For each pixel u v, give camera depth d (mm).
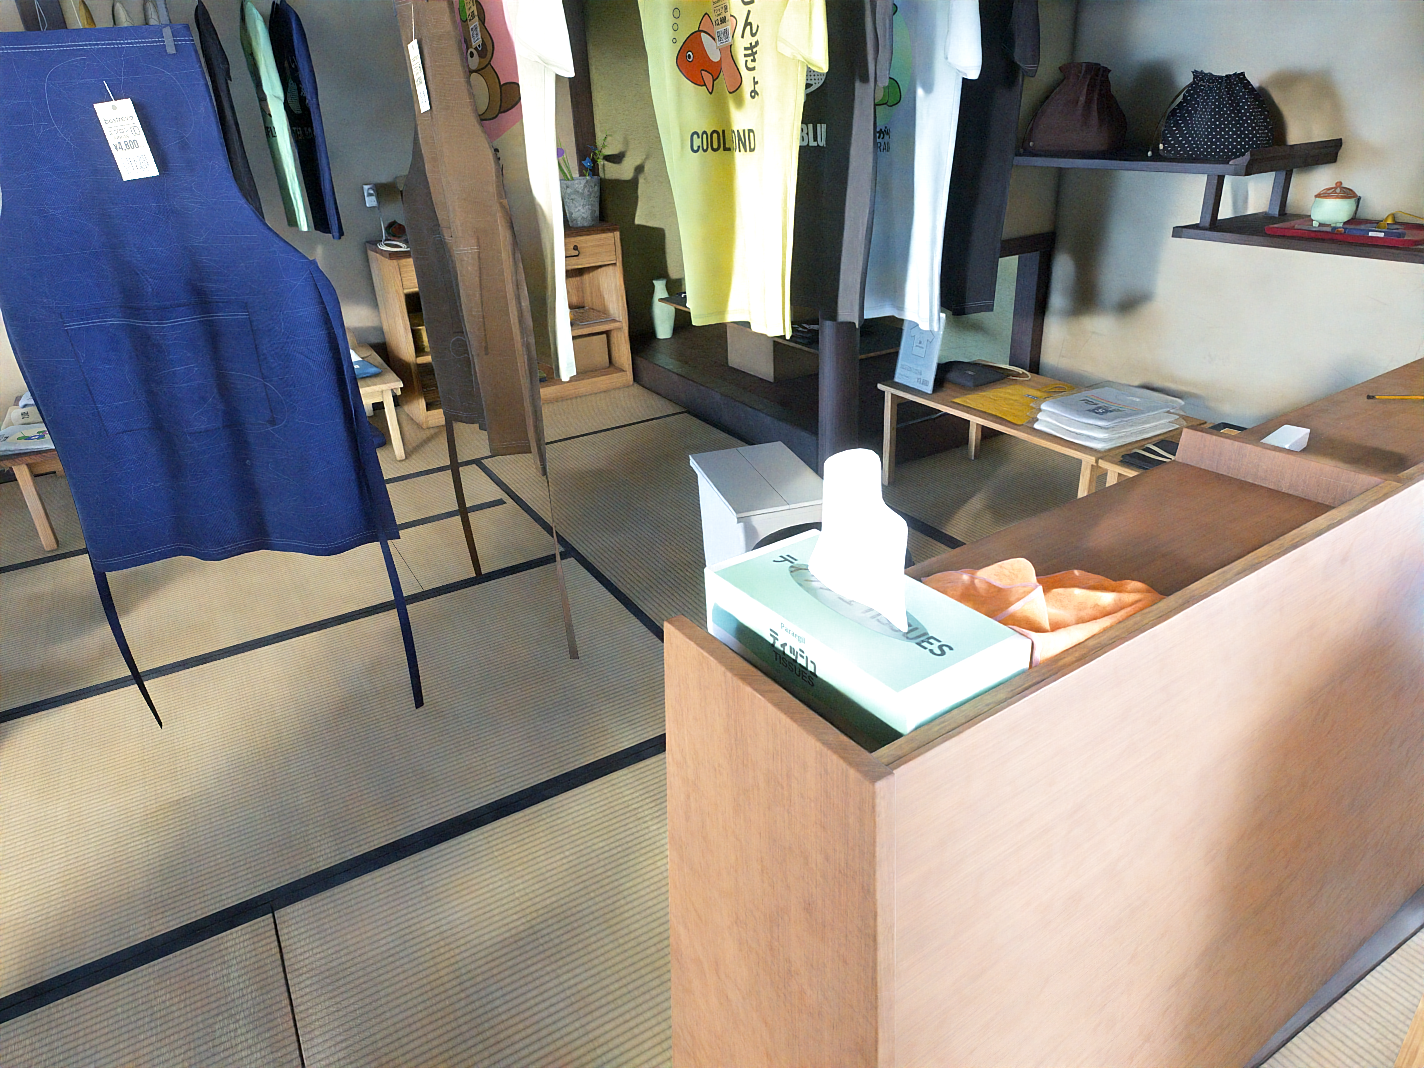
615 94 4212
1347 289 2518
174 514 1348
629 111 4272
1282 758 934
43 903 1640
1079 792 704
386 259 3672
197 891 1647
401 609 1447
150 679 2276
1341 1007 1339
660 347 4429
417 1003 1420
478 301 1344
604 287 4287
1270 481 993
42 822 1830
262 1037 1381
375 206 3927
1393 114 2325
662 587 2569
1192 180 2808
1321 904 1207
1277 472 984
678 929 894
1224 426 2462
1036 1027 810
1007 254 3192
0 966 1522
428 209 1482
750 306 1666
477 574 1827
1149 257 2995
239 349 1237
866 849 569
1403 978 1376
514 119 1321
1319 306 2591
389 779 1895
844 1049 671
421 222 1509
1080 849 739
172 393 1264
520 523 3003
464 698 2138
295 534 1350
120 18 2781
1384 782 1179
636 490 3204
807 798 612
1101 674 660
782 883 678
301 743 2017
